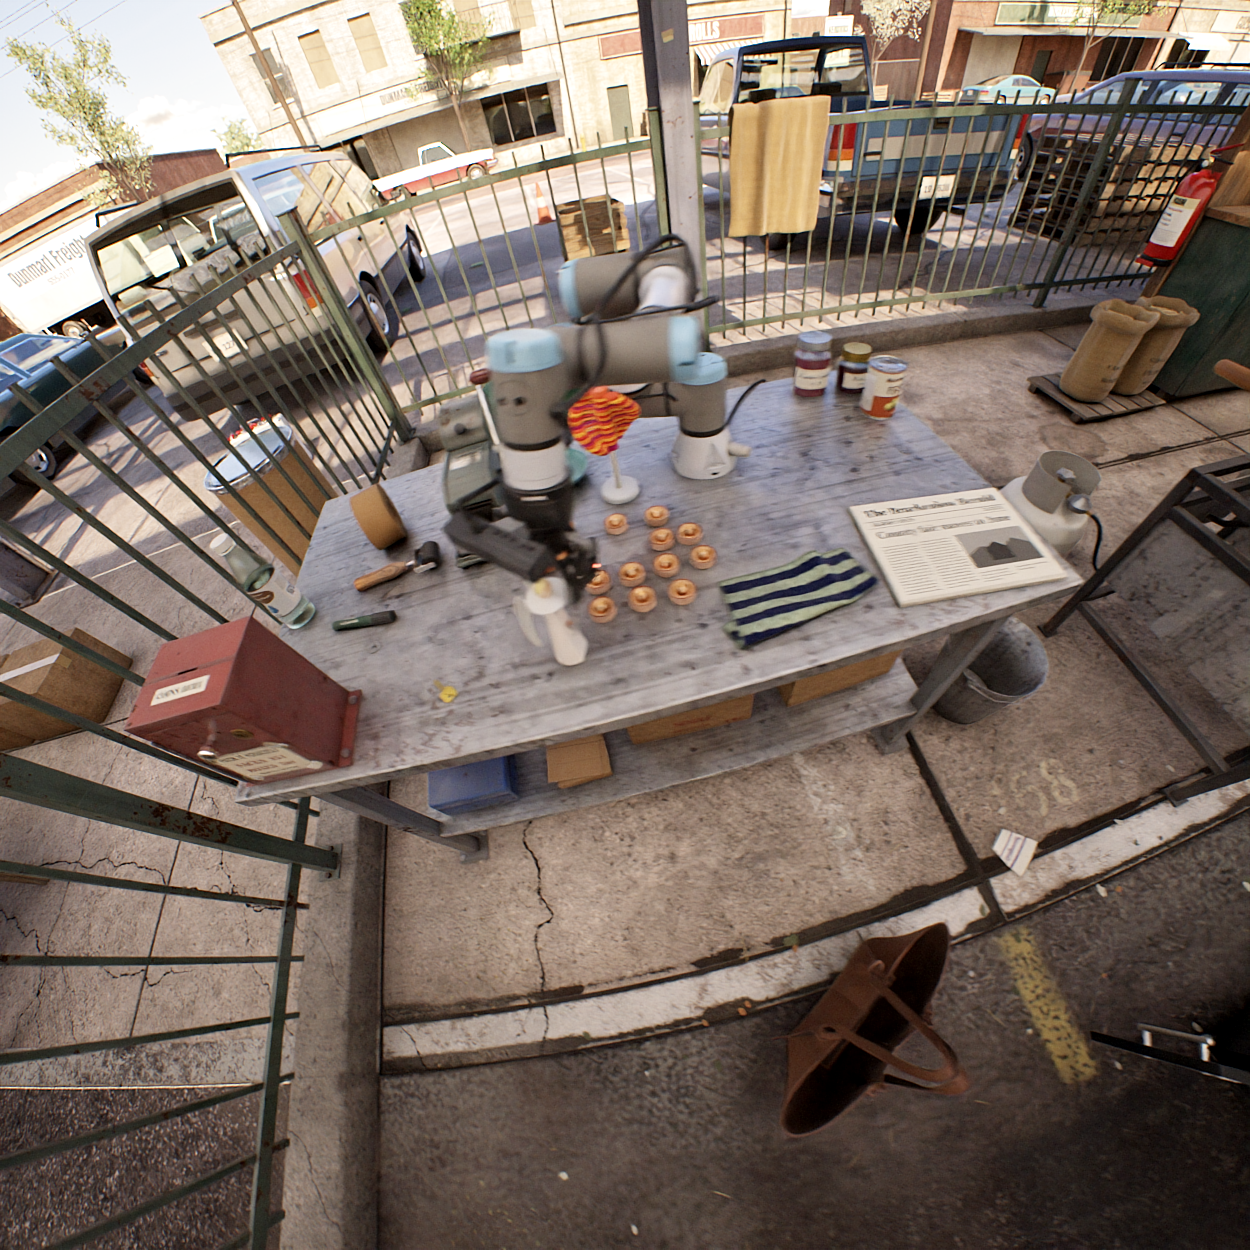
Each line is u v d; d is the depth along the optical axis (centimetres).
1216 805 96.9
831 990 86.3
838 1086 76.5
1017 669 115.9
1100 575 112.0
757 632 62.8
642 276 51.7
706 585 71.0
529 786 110.4
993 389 223.2
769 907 106.8
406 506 96.2
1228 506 77.1
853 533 72.9
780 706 113.1
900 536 70.0
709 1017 94.3
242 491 154.2
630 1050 92.2
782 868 111.8
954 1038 83.0
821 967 96.8
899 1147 73.6
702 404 74.9
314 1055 87.0
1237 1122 62.3
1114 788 105.7
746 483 83.6
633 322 40.8
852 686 113.0
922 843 108.8
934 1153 71.8
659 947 105.1
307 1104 81.0
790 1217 69.7
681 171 174.1
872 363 84.6
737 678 61.1
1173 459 174.5
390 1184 79.4
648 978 101.2
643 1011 96.9
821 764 126.0
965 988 88.1
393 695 67.4
